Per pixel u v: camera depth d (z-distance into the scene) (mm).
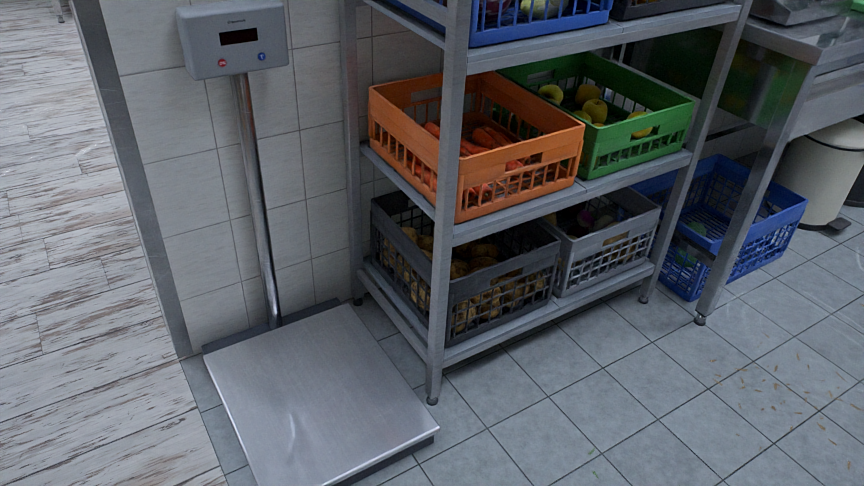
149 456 1453
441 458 1484
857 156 2147
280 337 1673
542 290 1696
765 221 1944
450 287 1426
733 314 1941
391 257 1744
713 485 1460
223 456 1462
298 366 1595
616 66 1736
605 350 1792
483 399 1631
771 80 1527
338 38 1435
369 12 1442
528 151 1316
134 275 1959
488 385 1669
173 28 1234
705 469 1493
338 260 1806
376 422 1468
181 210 1454
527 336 1823
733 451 1538
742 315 1939
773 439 1572
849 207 2480
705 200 2473
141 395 1591
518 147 1293
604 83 1793
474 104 1767
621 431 1570
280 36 1263
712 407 1644
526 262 1531
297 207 1628
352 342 1670
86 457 1443
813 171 2216
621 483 1453
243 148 1388
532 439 1539
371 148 1586
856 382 1738
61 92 2993
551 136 1330
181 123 1344
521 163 1469
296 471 1357
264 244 1548
